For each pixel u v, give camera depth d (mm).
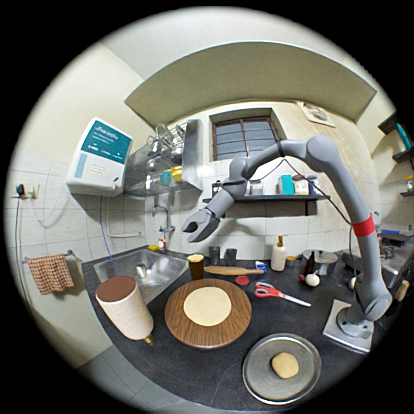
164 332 109
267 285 275
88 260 270
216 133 723
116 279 95
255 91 390
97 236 368
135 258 559
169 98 447
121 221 568
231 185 281
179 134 466
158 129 463
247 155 629
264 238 504
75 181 156
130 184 620
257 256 515
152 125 720
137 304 82
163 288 277
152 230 772
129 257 512
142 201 777
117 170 382
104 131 218
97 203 377
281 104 397
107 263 344
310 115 310
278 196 373
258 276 350
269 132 580
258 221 515
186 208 654
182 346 82
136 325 61
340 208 325
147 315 91
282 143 159
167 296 241
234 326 124
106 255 409
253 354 58
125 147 393
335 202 341
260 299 221
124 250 564
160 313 166
